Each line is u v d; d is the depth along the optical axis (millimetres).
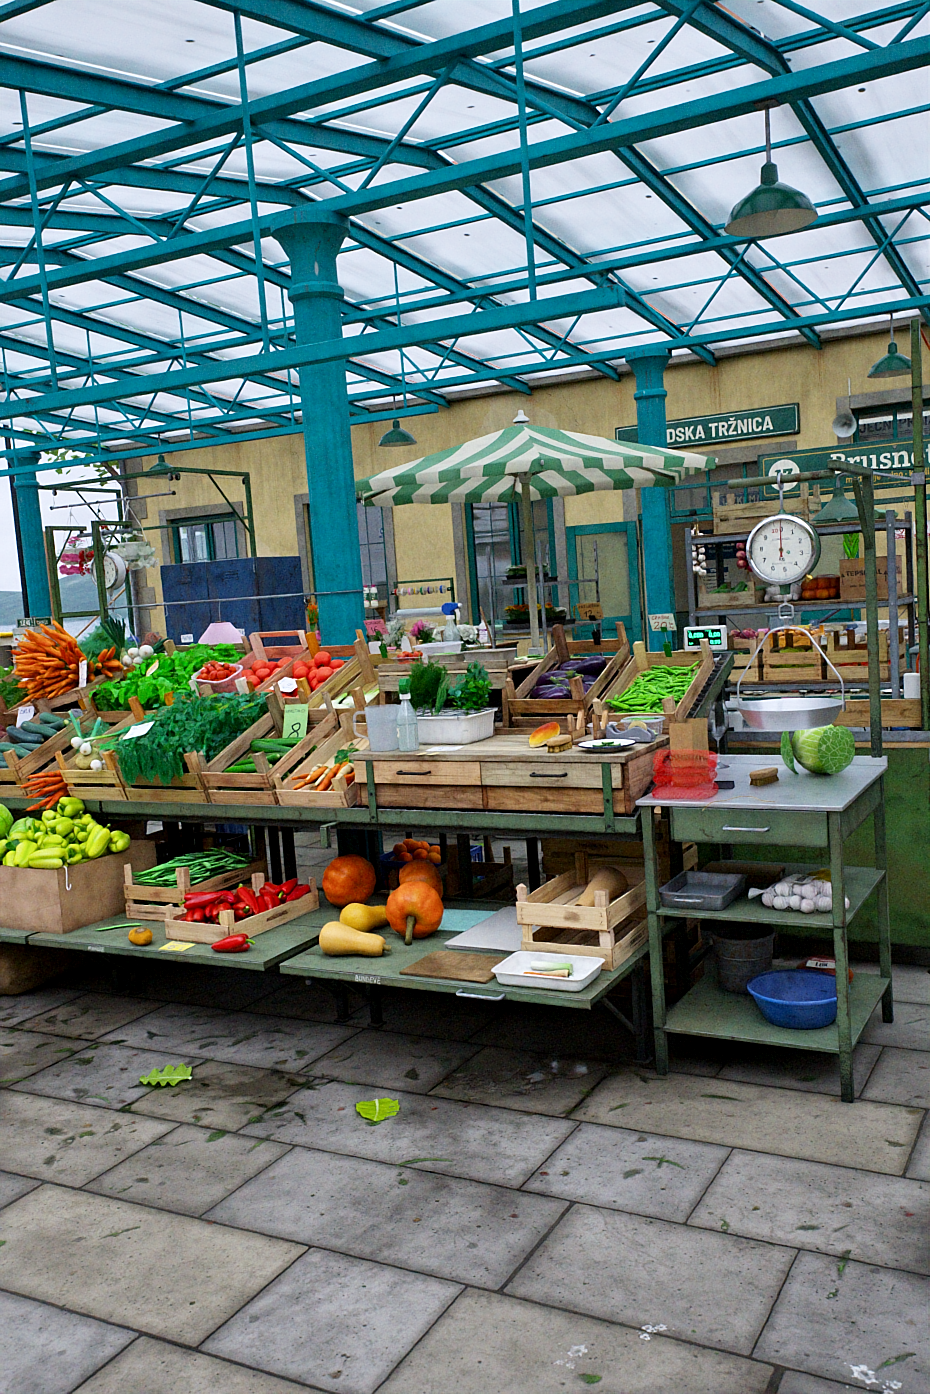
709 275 10291
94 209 8096
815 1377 2305
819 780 3740
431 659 4436
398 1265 2769
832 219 8559
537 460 6022
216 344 11266
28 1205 3181
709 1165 3127
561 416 13667
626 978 4584
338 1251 2845
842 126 7529
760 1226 2828
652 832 3620
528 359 12823
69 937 4375
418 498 7890
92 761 4654
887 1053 3752
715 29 5614
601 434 13465
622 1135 3323
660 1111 3453
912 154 8021
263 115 5530
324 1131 3477
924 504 4242
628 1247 2776
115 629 5563
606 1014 4237
